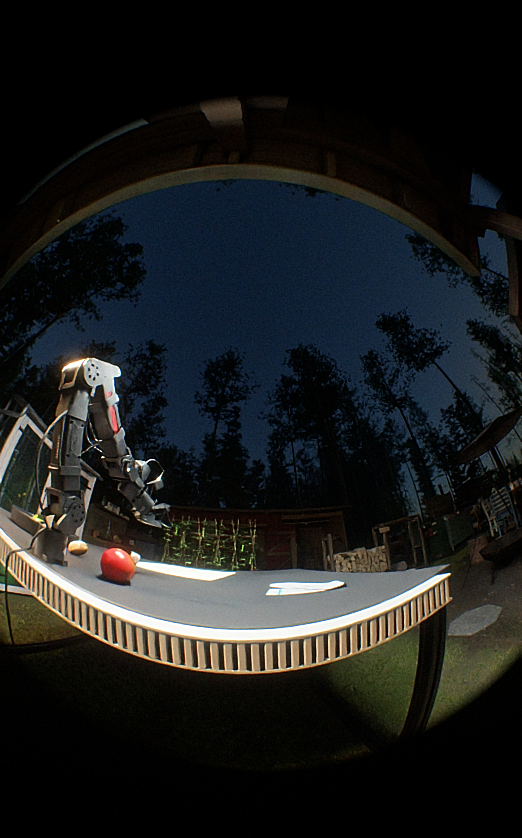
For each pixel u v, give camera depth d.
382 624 0.110
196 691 0.300
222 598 0.257
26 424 0.729
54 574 0.098
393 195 0.344
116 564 0.209
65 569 0.134
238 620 0.151
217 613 0.171
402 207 0.364
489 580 0.563
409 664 0.290
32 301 1.656
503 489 1.422
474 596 0.535
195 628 0.118
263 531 7.662
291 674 0.521
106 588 0.149
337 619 0.135
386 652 0.515
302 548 7.044
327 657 0.094
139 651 0.072
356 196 0.410
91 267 4.075
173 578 0.406
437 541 3.022
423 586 0.142
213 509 5.759
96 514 2.248
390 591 0.172
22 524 0.175
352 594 0.217
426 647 0.095
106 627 0.078
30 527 0.192
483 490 3.745
